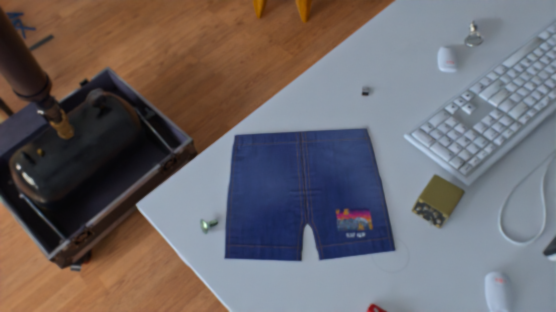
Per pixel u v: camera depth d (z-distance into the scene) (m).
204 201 0.746
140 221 1.941
